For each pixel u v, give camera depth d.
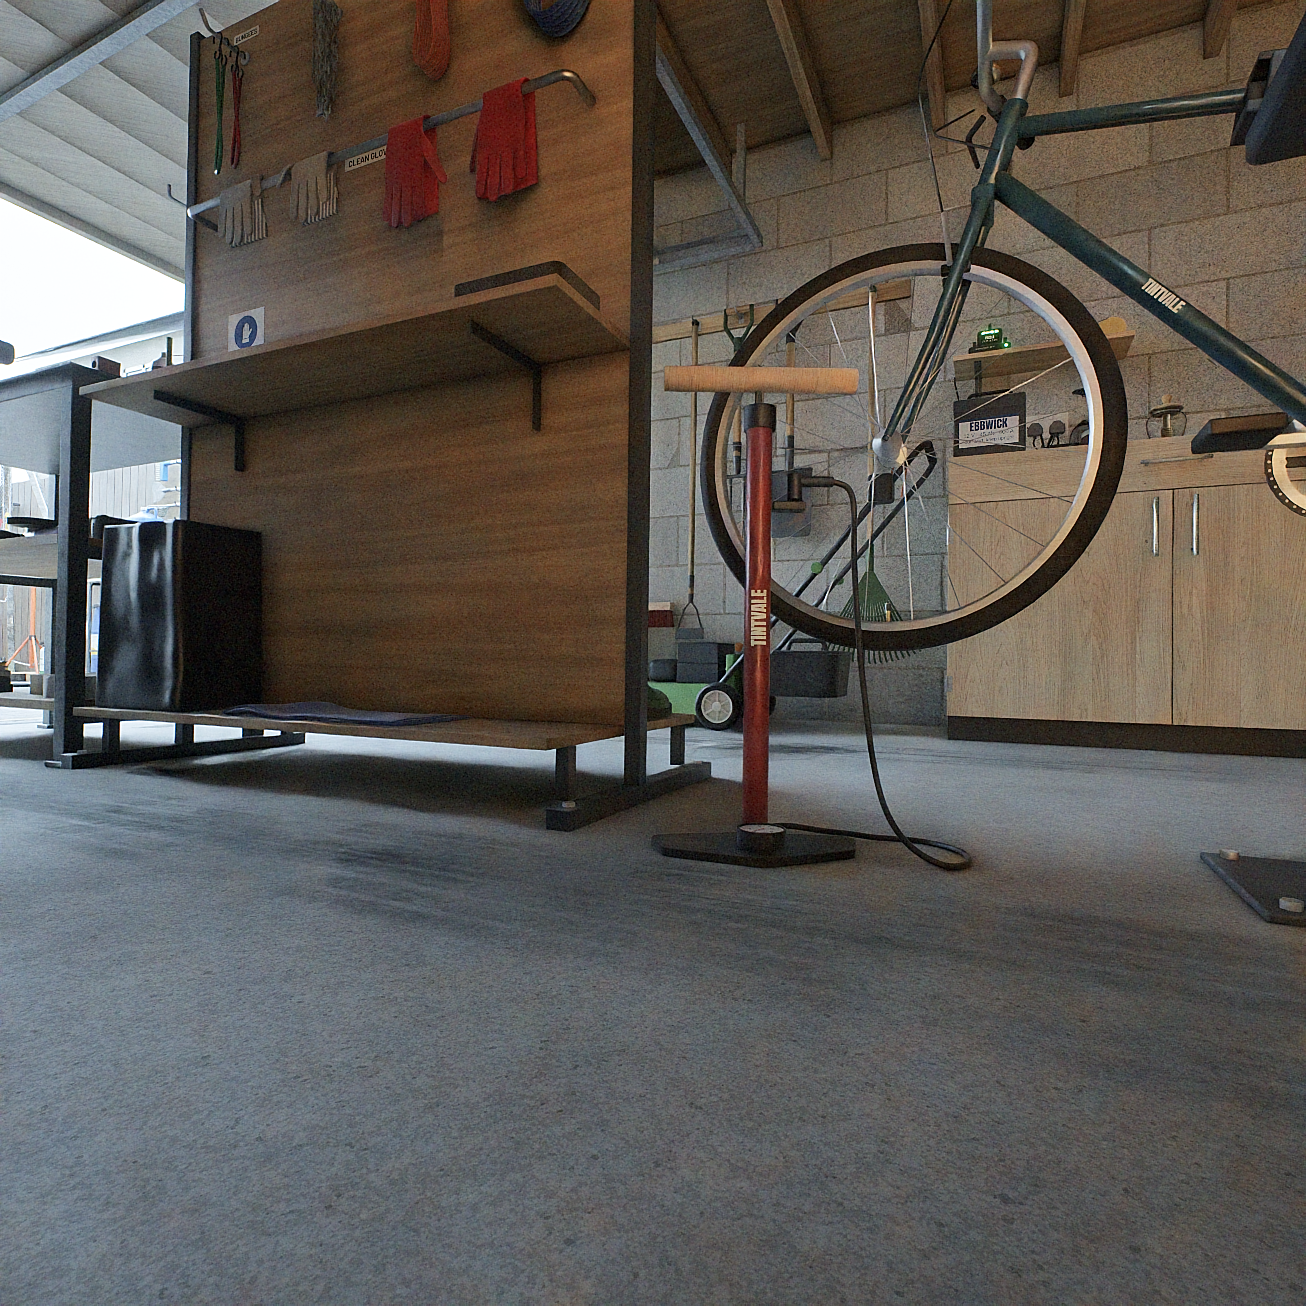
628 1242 0.312
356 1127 0.385
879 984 0.565
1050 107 2.778
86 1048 0.459
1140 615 2.139
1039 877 0.856
